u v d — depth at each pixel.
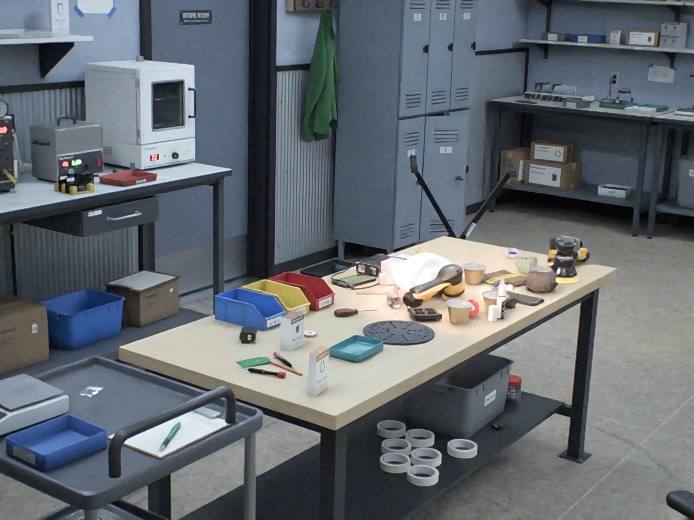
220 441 2.147
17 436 2.086
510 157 8.428
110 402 2.338
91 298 4.946
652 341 5.516
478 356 3.251
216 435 2.138
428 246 4.216
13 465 1.986
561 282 3.751
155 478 2.005
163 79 4.816
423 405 3.785
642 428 4.420
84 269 5.225
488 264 3.976
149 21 5.269
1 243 4.791
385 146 6.470
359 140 6.575
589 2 8.380
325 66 6.264
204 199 6.041
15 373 4.344
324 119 6.336
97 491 1.891
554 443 4.250
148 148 4.814
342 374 2.824
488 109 8.378
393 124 6.406
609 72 8.395
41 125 4.525
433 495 3.325
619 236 7.820
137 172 4.693
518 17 8.574
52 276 5.071
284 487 3.346
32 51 4.771
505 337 3.269
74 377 2.475
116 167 4.922
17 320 4.344
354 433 3.761
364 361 2.926
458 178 6.763
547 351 5.315
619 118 7.731
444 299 3.509
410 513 3.215
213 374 2.795
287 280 3.516
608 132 8.495
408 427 3.826
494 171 8.410
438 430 3.779
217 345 3.014
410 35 6.312
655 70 8.176
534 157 8.392
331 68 6.309
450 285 3.455
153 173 4.643
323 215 6.797
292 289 3.344
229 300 3.194
